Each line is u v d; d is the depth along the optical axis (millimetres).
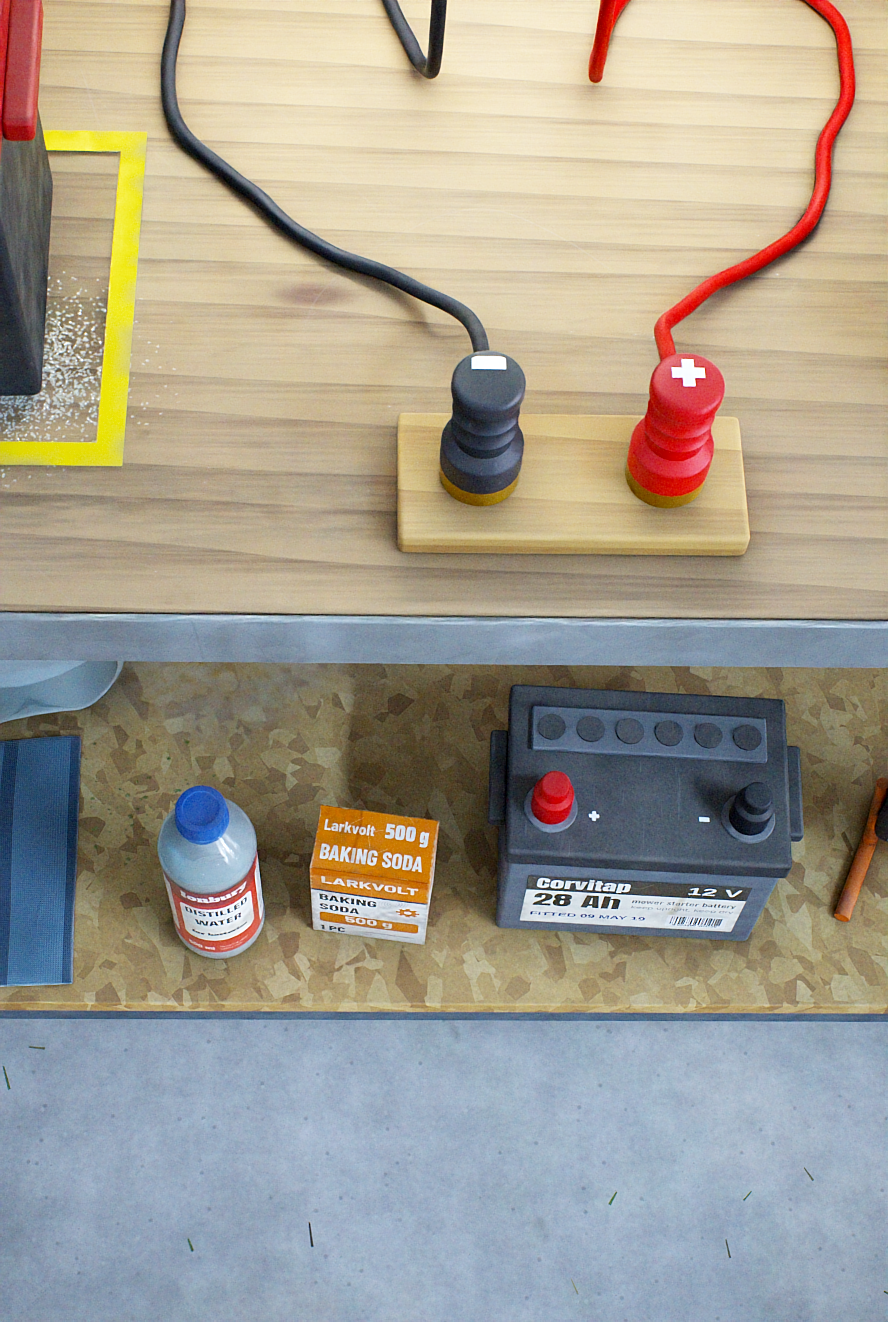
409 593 834
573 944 1473
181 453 863
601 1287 1582
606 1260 1592
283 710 1555
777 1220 1610
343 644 847
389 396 880
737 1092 1658
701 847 1341
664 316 869
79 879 1485
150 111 952
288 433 869
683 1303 1578
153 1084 1647
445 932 1475
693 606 835
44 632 836
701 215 933
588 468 847
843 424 880
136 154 937
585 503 839
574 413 879
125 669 1568
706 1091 1657
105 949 1461
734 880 1368
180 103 955
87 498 851
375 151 945
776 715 1389
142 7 983
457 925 1477
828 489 864
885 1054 1677
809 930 1484
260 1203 1604
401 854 1368
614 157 947
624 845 1340
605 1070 1663
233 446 866
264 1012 1482
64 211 923
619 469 847
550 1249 1594
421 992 1453
